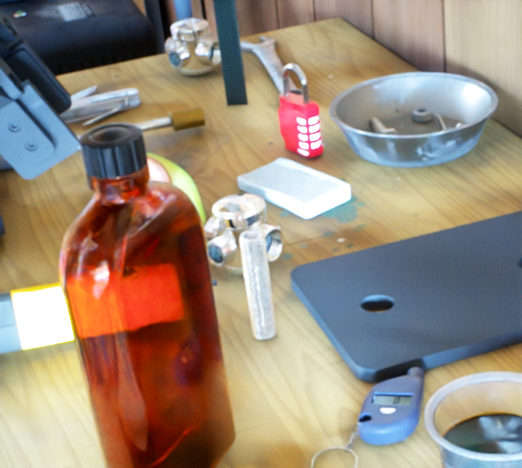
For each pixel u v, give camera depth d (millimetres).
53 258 972
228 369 821
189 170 1095
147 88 1275
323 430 756
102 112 1220
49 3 1660
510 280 868
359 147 1071
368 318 840
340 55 1316
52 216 1036
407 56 1287
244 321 871
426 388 785
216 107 1216
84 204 1051
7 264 970
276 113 1192
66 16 1601
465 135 1051
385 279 883
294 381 803
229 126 1173
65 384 820
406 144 1040
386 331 824
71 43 1562
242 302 893
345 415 767
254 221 898
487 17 1102
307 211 991
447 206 998
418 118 1135
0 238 1009
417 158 1054
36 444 765
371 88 1141
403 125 1137
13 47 578
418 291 865
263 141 1137
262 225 906
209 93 1250
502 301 845
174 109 1220
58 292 830
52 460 750
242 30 1799
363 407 747
